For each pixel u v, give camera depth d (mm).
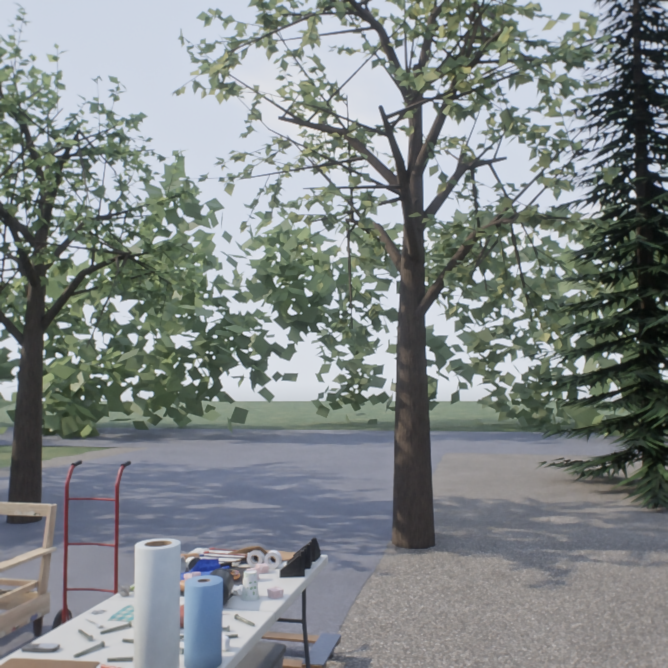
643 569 5858
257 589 2837
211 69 5813
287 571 3139
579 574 5716
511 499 9379
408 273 6923
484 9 5496
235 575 3088
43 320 8355
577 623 4560
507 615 4723
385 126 5869
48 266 8566
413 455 6725
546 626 4507
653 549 6551
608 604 4945
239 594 2876
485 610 4828
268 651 3320
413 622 4596
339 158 8652
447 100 5536
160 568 1887
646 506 8799
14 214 7237
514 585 5417
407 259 6939
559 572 5779
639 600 5031
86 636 2398
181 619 2510
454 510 8599
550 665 3888
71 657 2239
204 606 2141
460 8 5339
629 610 4813
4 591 4424
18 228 8491
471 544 6792
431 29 6721
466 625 4533
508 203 6203
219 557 3504
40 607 4349
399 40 6728
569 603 4971
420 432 6762
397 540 6711
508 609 4847
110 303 7990
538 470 12431
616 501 9177
